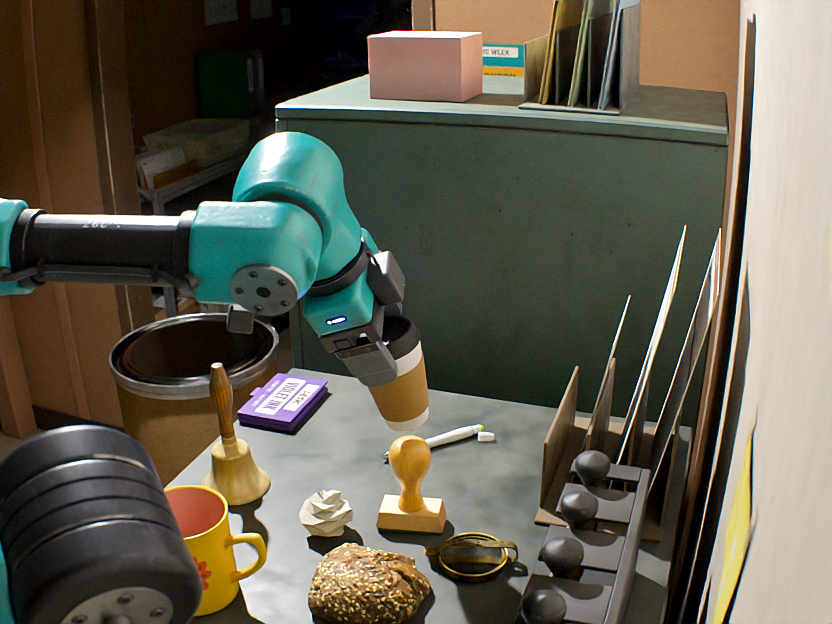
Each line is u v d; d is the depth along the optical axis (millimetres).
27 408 2906
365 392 1182
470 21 1860
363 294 712
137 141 3342
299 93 4295
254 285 602
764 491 433
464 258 1212
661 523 866
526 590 618
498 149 1132
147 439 1954
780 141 578
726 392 1037
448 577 819
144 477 452
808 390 328
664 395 1180
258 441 1066
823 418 280
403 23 4658
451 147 1155
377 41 1202
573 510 676
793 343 402
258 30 4100
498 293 1214
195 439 1930
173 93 3524
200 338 2105
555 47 1131
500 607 774
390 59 1205
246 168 659
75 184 2457
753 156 945
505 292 1209
